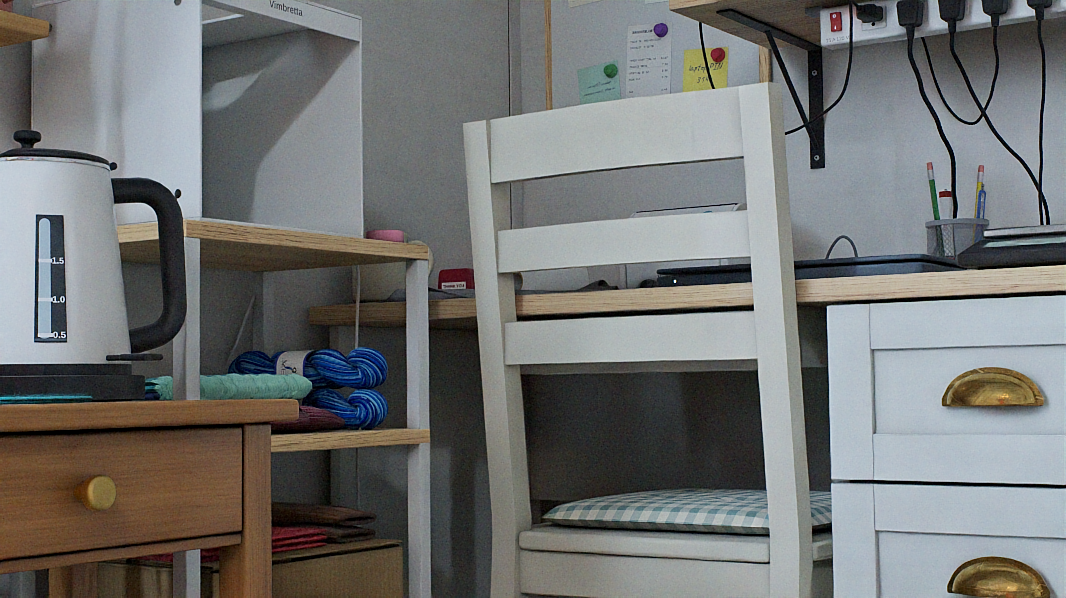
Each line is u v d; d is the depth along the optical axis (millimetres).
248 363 1889
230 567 1348
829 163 2247
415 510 1834
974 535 1579
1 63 1724
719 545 1704
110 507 1217
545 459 2433
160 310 1899
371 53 2254
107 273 1360
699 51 2360
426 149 2351
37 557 1166
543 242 1809
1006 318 1562
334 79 1811
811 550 1675
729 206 2100
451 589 2269
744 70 2316
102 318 1345
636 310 1805
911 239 2172
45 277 1317
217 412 1294
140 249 1673
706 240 1690
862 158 2218
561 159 1780
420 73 2347
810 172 2263
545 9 2526
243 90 1891
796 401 1661
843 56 2241
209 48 1926
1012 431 1562
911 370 1624
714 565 1716
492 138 1851
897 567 1624
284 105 1853
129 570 1632
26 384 1290
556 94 2507
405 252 1828
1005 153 2102
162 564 1607
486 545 2345
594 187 2474
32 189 1327
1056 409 1538
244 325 1979
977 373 1574
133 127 1624
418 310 1845
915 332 1615
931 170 2026
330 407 1811
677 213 2140
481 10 2486
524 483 1879
